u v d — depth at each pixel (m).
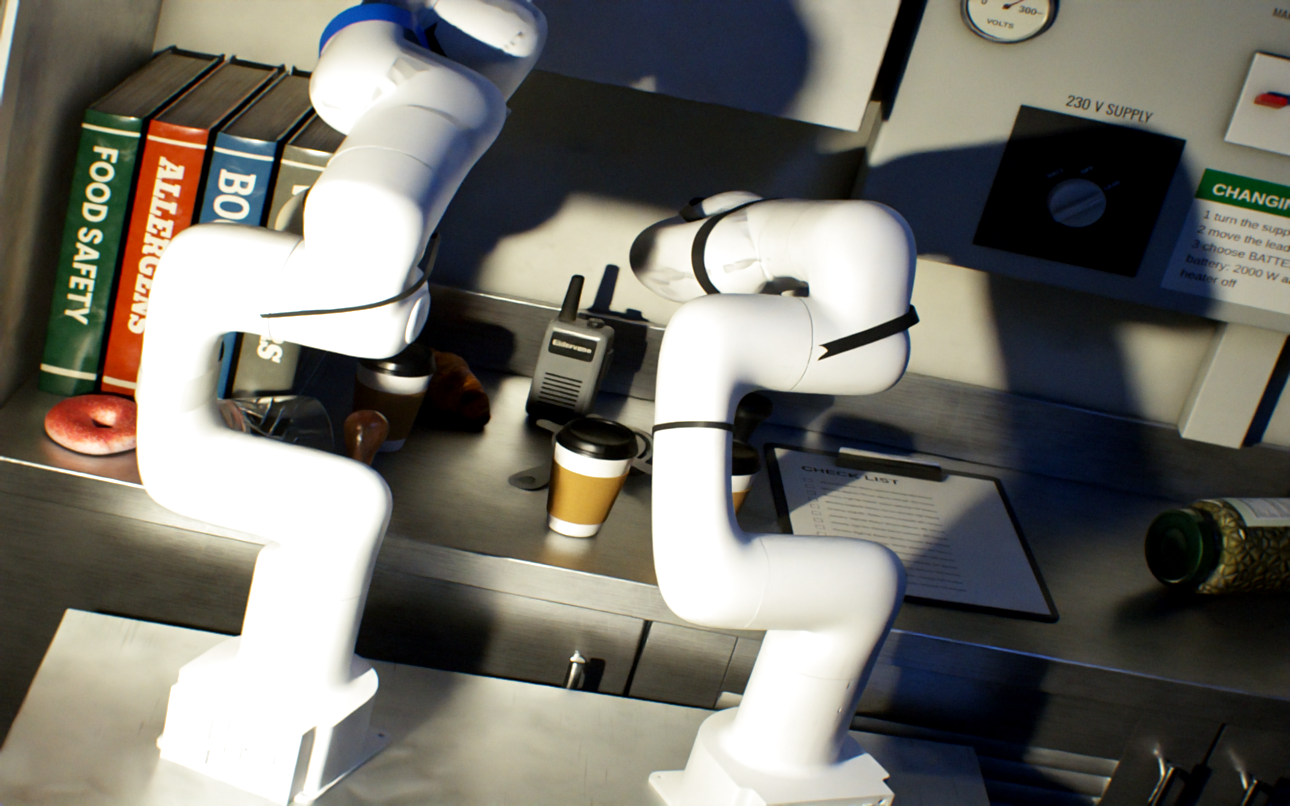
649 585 1.848
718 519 1.552
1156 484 2.244
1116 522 2.167
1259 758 1.912
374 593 1.891
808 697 1.621
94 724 1.650
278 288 1.431
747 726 1.656
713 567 1.547
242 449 1.562
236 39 2.108
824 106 1.948
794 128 2.114
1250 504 2.012
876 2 1.902
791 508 2.040
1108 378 2.209
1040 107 2.001
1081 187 2.014
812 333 1.599
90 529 1.882
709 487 1.553
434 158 1.410
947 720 1.913
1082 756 1.932
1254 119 1.979
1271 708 1.865
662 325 2.209
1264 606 2.039
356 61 1.447
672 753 1.782
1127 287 2.074
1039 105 2.000
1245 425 2.178
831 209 1.630
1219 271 2.059
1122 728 1.906
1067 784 1.941
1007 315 2.186
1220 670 1.891
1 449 1.847
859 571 1.584
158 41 2.113
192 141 1.858
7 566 1.906
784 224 1.676
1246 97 1.970
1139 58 1.973
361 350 1.448
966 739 1.929
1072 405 2.218
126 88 1.944
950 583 1.950
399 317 1.434
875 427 2.235
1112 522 2.165
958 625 1.882
